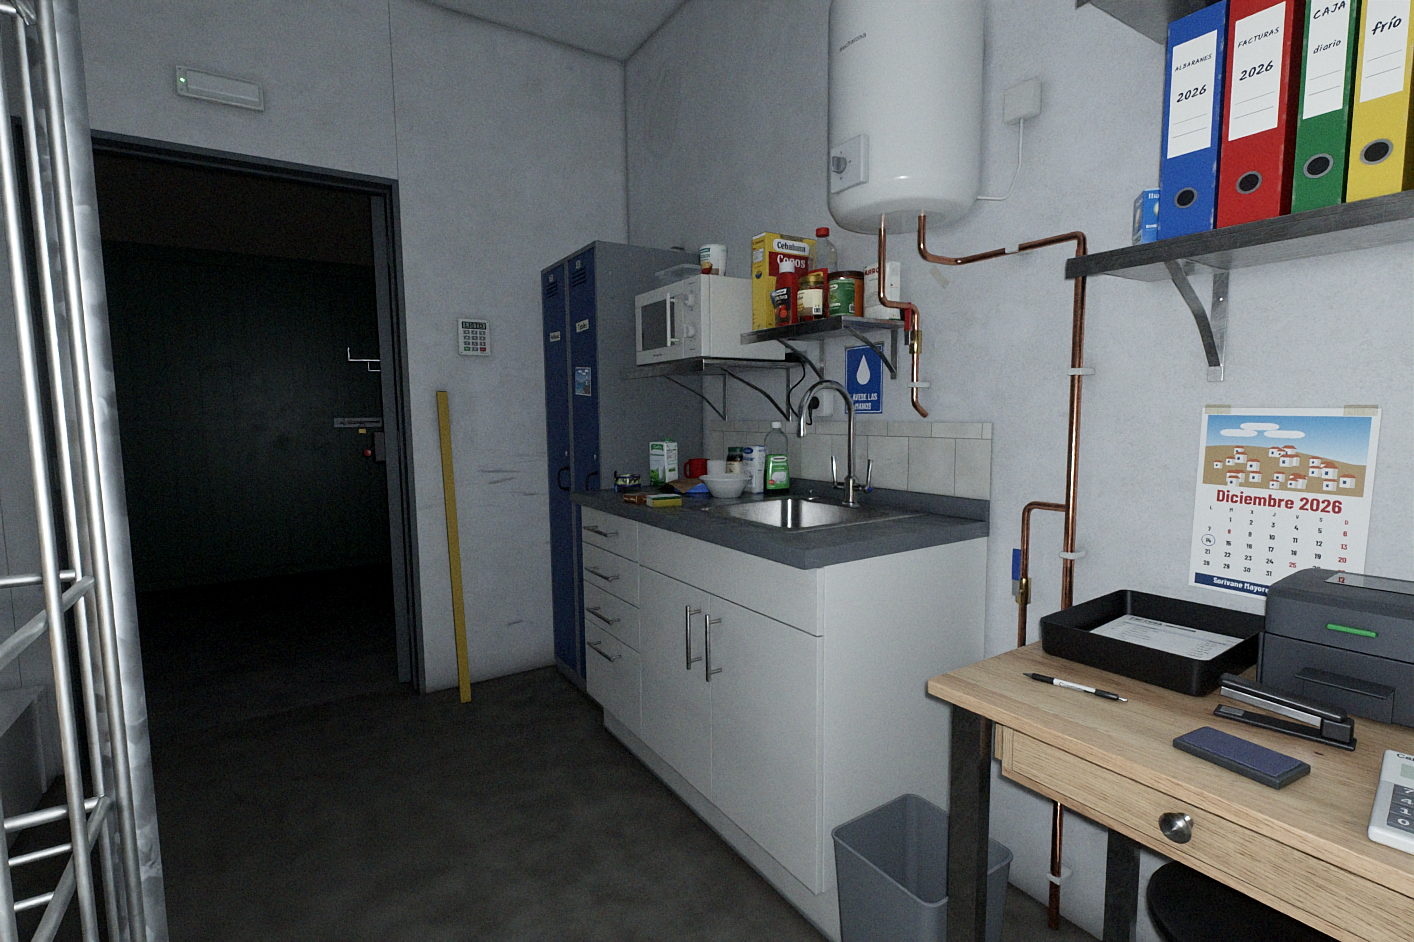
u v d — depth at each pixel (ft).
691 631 5.794
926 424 5.766
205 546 14.833
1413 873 1.963
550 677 9.695
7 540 6.813
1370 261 3.401
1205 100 3.147
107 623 1.254
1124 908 4.423
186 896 5.335
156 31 7.146
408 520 9.048
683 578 5.854
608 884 5.418
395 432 9.197
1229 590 3.994
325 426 15.887
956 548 5.142
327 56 8.006
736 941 4.820
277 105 7.774
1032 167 4.857
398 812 6.436
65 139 1.178
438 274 8.867
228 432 14.907
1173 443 4.202
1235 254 3.496
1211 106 3.129
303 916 5.109
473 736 7.941
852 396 6.507
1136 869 4.389
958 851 3.457
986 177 5.170
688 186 8.779
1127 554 4.473
